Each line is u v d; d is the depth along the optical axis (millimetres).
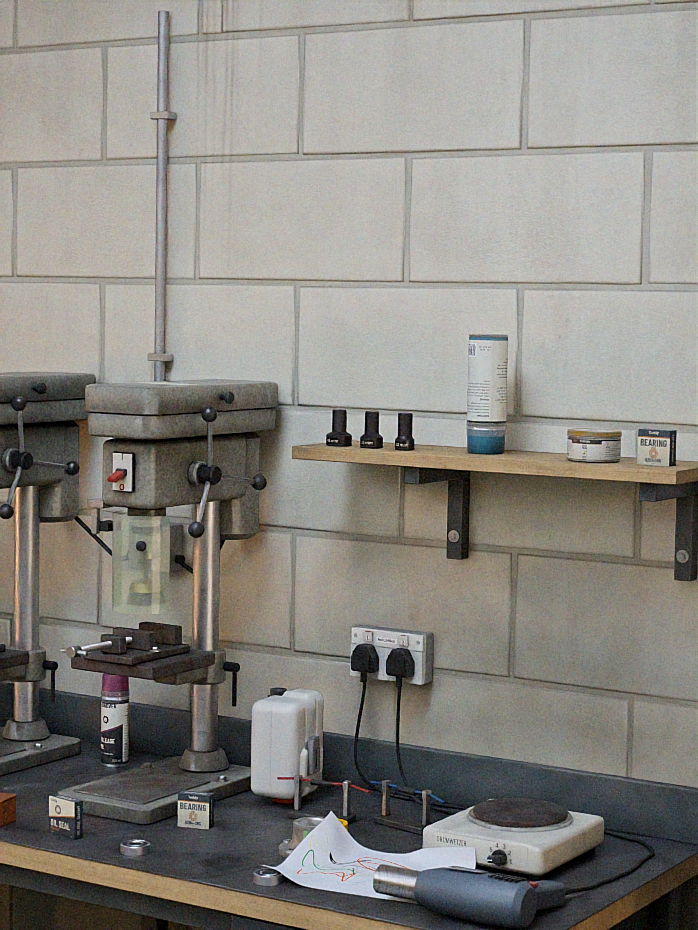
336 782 3600
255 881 2977
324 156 3563
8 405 3605
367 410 3547
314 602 3626
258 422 3543
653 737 3288
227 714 3745
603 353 3295
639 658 3294
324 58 3546
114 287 3826
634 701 3304
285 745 3400
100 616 3898
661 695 3277
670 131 3208
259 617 3693
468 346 3294
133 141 3783
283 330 3626
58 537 3938
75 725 3916
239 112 3650
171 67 3726
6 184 3955
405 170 3474
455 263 3431
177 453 3377
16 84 3927
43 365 3933
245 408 3501
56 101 3876
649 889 3037
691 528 3198
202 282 3721
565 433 3341
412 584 3516
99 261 3843
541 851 2997
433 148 3440
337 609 3601
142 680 3848
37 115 3903
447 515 3435
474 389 3276
